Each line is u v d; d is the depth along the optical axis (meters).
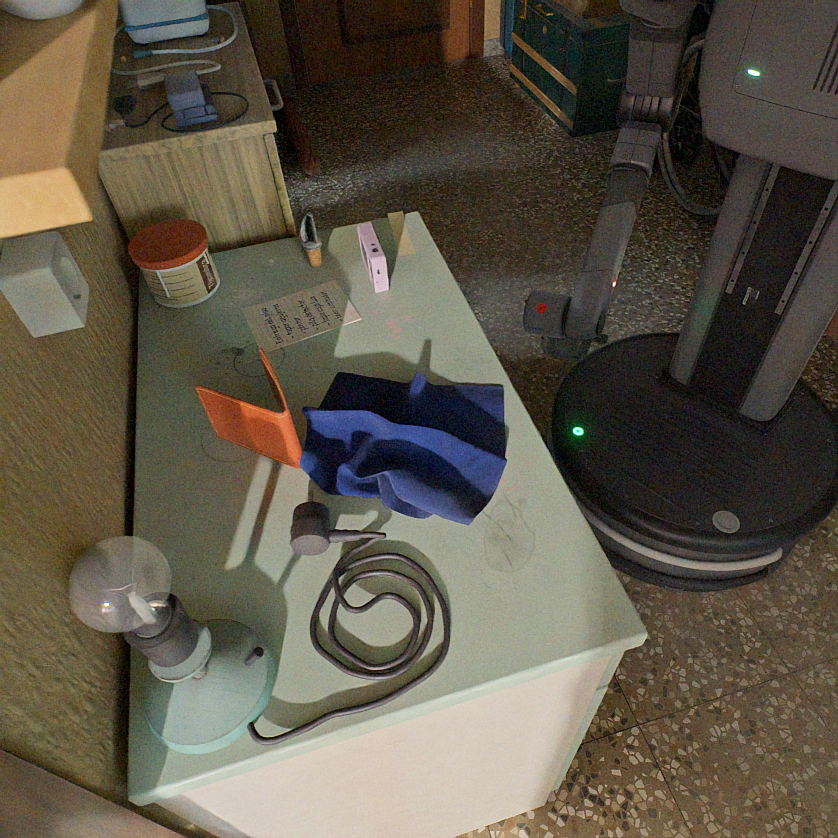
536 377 1.820
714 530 1.169
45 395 0.562
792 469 1.248
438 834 1.034
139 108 0.940
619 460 1.287
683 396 1.391
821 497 1.203
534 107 2.992
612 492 1.238
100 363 0.728
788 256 1.066
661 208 2.360
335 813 0.735
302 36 3.141
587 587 0.581
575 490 1.336
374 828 0.858
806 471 1.243
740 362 1.253
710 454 1.282
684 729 1.190
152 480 0.693
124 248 0.968
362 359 0.801
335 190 2.590
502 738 0.700
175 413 0.758
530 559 0.603
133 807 0.530
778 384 1.227
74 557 0.538
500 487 0.660
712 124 0.848
